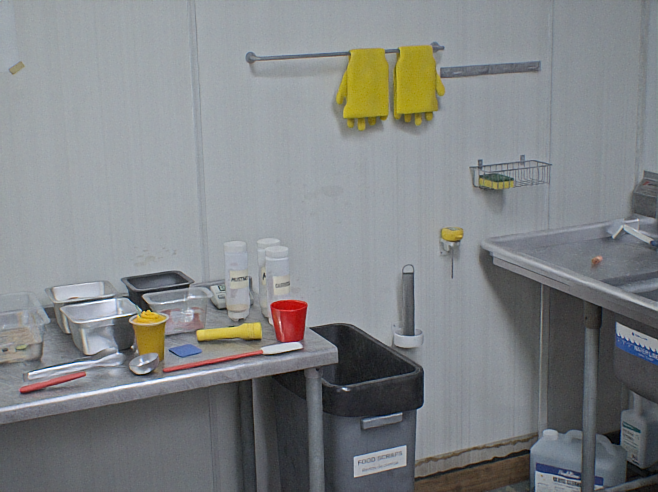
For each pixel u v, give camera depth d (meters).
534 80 3.566
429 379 3.631
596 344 3.234
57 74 2.916
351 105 3.221
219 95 3.120
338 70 3.262
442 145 3.468
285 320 2.742
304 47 3.201
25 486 3.113
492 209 3.599
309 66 3.220
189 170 3.128
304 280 3.357
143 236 3.110
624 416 3.749
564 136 3.663
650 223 3.736
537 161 3.597
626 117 3.758
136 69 3.004
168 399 3.246
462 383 3.692
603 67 3.673
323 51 3.229
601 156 3.746
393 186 3.423
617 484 3.696
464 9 3.402
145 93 3.028
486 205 3.586
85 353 2.701
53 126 2.940
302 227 3.318
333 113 3.284
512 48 3.505
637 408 3.703
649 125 3.753
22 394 2.466
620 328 3.113
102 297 2.877
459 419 3.718
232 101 3.141
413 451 3.006
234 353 2.699
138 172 3.065
